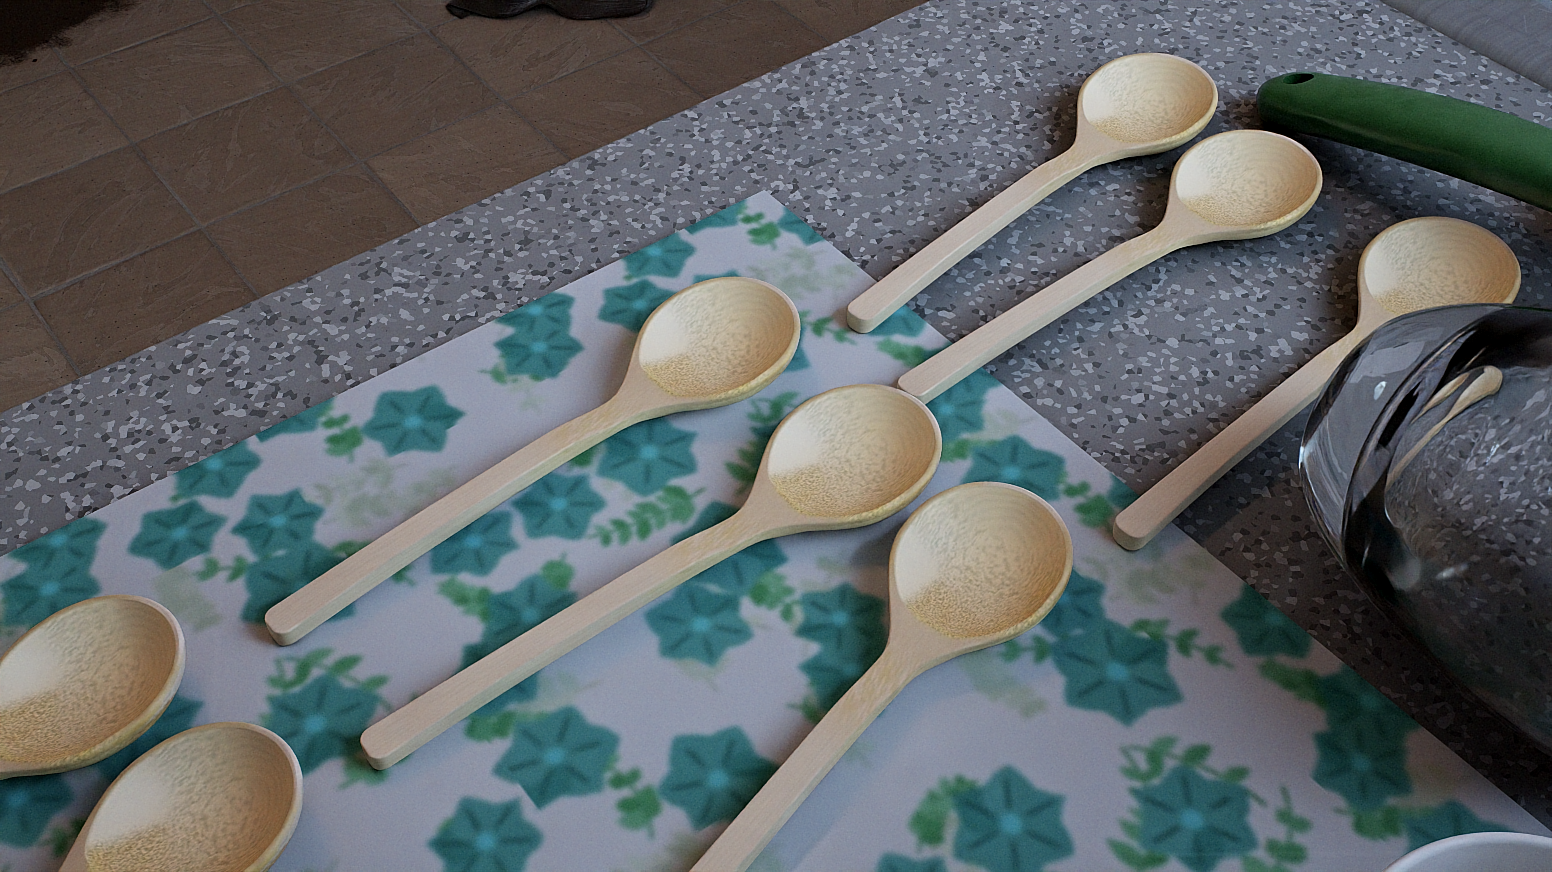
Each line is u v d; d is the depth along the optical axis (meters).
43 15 2.208
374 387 0.442
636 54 2.143
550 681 0.376
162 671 0.368
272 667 0.379
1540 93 0.538
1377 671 0.381
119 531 0.408
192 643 0.384
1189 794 0.355
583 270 0.479
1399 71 0.547
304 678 0.377
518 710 0.371
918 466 0.408
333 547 0.404
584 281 0.471
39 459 0.429
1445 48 0.556
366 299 0.471
